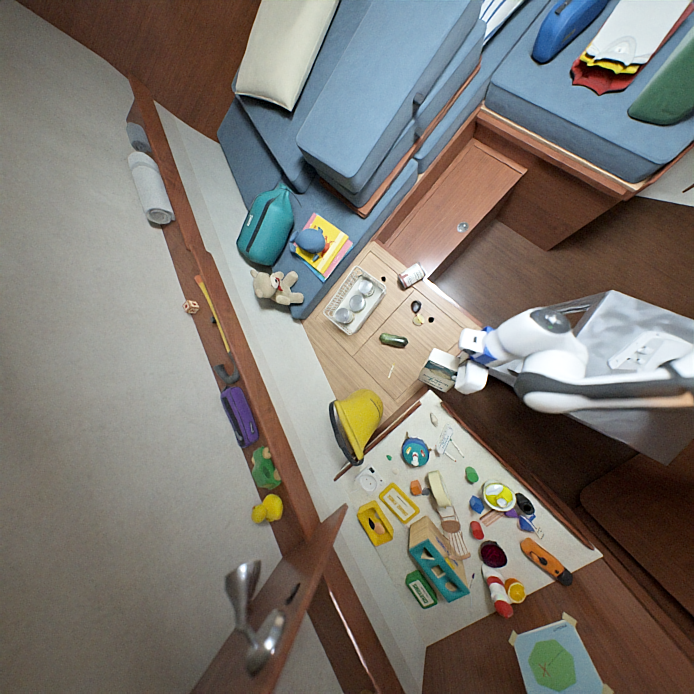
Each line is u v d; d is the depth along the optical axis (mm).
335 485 941
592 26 713
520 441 1352
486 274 1397
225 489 612
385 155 805
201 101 1165
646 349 643
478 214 1045
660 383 290
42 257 536
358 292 1105
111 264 639
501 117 891
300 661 557
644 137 682
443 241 1098
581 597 643
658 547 871
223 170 1273
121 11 847
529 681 597
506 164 1005
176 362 658
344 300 1132
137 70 963
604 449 1220
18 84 633
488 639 731
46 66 710
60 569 382
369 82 722
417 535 790
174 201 724
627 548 933
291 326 1167
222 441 658
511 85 796
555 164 862
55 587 372
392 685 539
